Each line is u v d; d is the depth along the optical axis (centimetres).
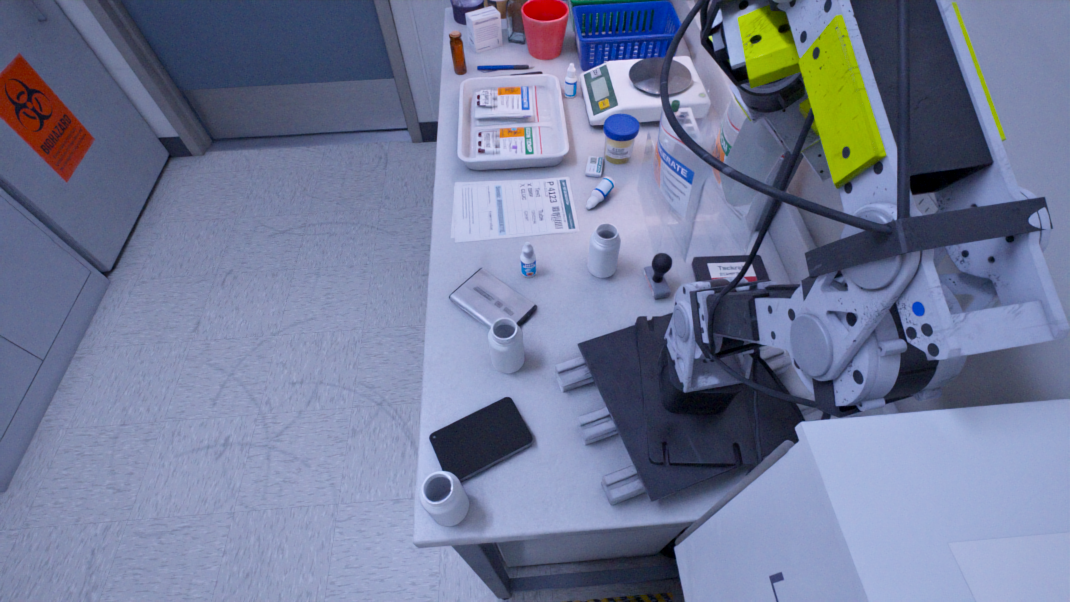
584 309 79.2
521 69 116.6
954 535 24.1
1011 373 47.6
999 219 24.8
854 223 25.2
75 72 189.0
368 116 240.7
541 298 80.5
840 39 27.1
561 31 113.3
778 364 69.9
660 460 61.1
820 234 76.2
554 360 74.2
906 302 26.0
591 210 91.1
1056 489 25.0
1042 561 23.3
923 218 24.2
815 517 27.4
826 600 26.9
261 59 215.1
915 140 26.2
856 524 24.6
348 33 208.9
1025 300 25.7
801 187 80.4
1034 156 44.1
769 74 35.0
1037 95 43.5
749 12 36.6
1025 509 24.6
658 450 61.8
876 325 28.1
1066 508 24.5
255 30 205.3
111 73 206.6
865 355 29.5
